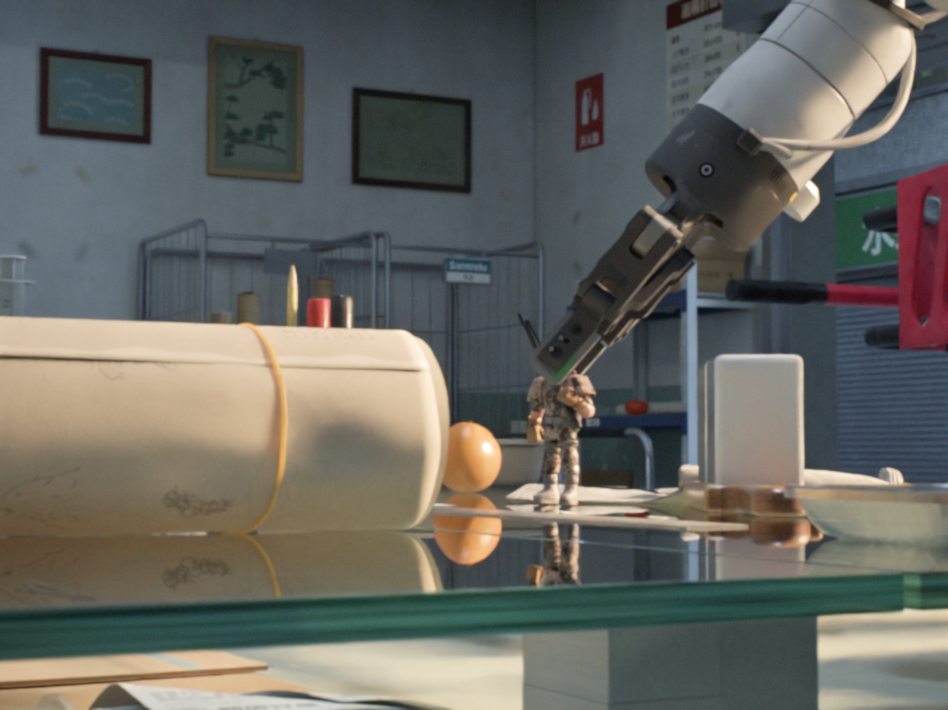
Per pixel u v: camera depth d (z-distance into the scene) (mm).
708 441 889
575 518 735
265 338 608
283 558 474
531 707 511
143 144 6705
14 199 6458
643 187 6777
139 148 6696
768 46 936
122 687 457
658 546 537
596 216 7077
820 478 1062
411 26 7283
